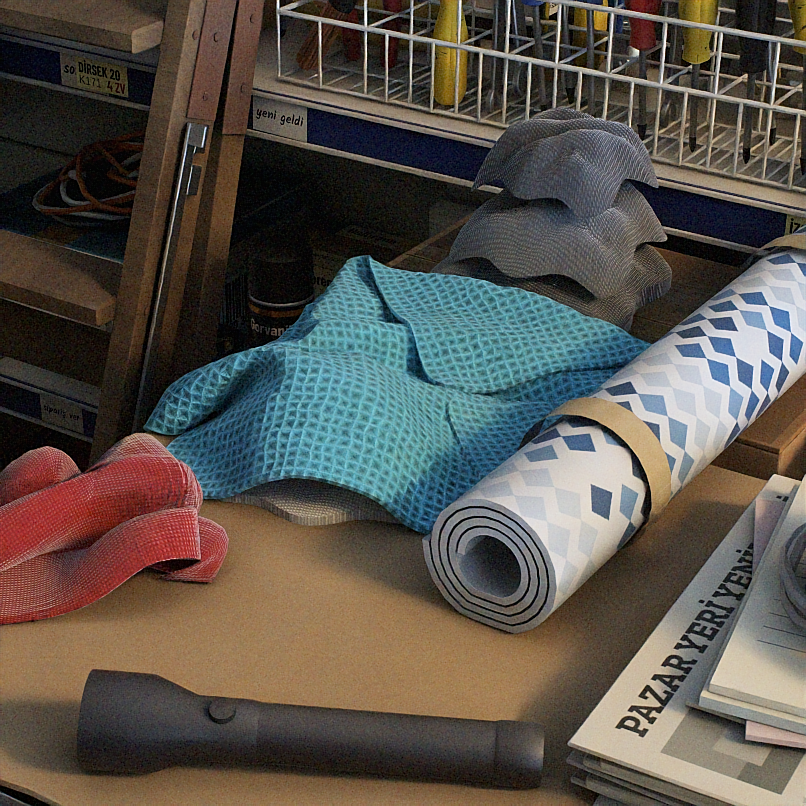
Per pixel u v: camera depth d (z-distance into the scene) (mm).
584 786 807
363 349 1174
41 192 1929
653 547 997
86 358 1652
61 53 1656
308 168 2028
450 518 911
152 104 1471
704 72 1403
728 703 793
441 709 863
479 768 800
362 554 985
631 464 952
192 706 806
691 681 830
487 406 1119
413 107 1500
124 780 813
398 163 1500
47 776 814
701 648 853
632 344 1193
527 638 917
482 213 1266
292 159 2035
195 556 935
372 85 1564
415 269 1334
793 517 928
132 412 1525
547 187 1219
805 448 1146
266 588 954
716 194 1348
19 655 896
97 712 796
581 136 1222
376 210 1999
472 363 1182
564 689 879
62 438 2136
